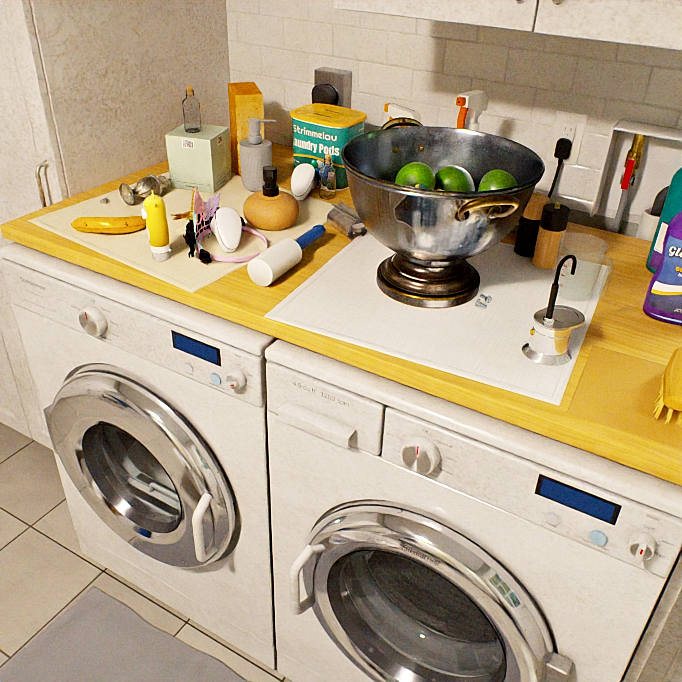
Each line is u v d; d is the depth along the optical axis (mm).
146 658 1730
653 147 1449
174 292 1251
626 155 1484
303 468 1256
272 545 1435
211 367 1249
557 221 1284
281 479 1307
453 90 1619
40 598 1874
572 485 953
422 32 1593
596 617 1053
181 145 1577
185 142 1570
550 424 960
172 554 1568
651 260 1331
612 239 1470
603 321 1184
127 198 1552
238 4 1809
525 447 971
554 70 1484
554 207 1295
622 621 1029
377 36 1653
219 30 1840
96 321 1334
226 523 1427
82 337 1436
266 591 1535
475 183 1291
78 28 1467
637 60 1394
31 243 1415
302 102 1848
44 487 2216
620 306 1229
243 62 1885
